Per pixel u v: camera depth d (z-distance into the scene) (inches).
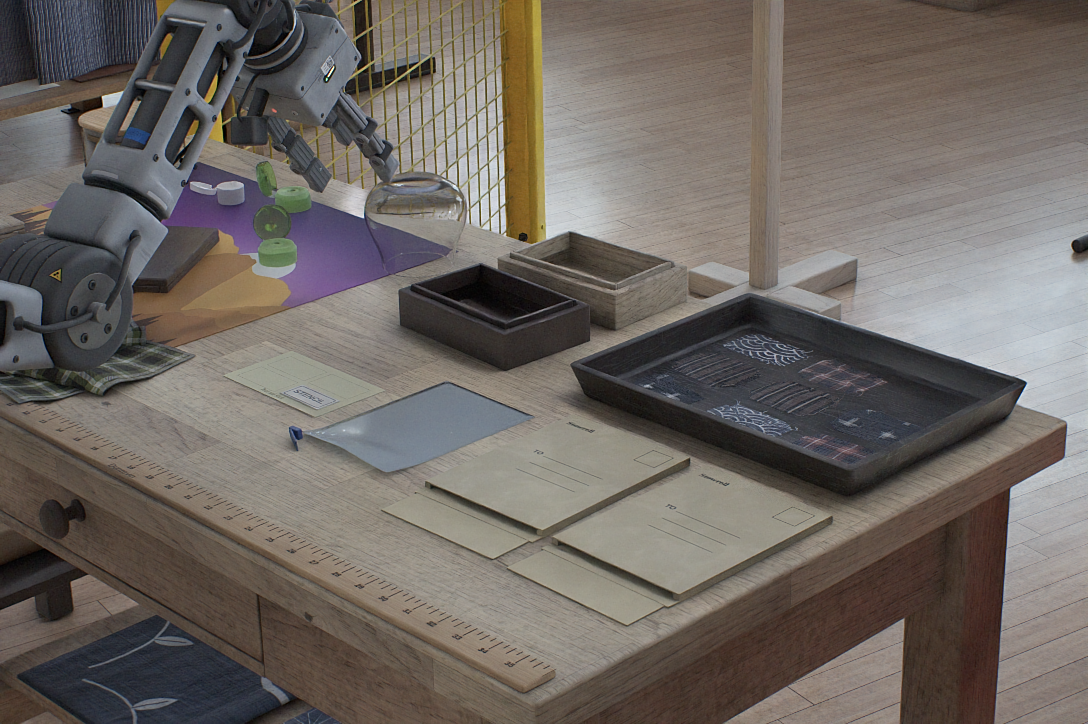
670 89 216.28
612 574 60.61
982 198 183.29
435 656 57.17
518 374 73.99
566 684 55.42
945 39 232.07
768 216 157.52
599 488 65.14
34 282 65.29
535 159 152.99
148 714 94.09
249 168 95.96
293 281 82.64
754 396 71.12
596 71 223.08
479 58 228.81
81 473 68.46
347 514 64.51
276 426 70.45
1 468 75.97
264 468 67.55
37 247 66.35
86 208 67.43
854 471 63.99
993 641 72.34
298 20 73.02
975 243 173.08
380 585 59.93
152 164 68.10
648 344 73.77
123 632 100.71
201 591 68.29
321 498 65.53
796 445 65.50
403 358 75.50
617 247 81.05
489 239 86.68
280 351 76.33
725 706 63.88
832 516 63.73
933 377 71.75
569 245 82.76
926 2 246.96
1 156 200.19
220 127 104.50
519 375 73.91
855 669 113.46
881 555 63.96
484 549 62.15
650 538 62.09
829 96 212.79
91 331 66.49
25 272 65.63
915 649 72.44
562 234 82.34
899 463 65.91
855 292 163.68
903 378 72.29
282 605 61.98
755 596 60.04
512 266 80.23
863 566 63.45
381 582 60.07
